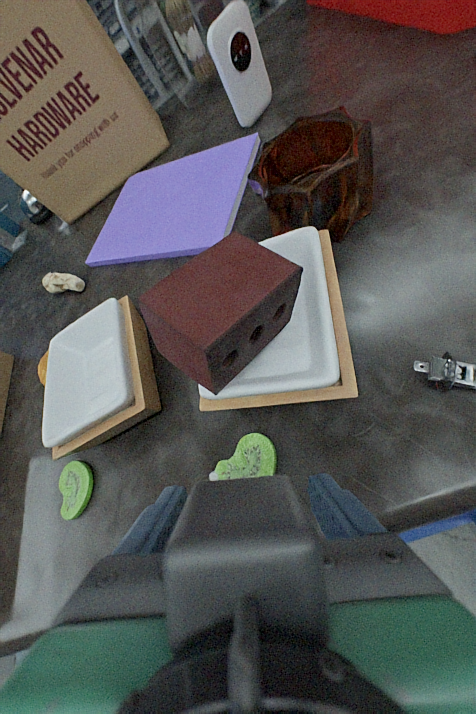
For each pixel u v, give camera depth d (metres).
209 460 0.205
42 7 0.306
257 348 0.172
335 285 0.177
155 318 0.138
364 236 0.224
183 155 0.416
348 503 0.102
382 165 0.245
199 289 0.142
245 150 0.330
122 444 0.247
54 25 0.318
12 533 0.261
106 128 0.404
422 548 0.759
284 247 0.198
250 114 0.354
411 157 0.235
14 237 0.588
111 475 0.238
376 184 0.239
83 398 0.256
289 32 0.426
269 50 0.431
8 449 0.315
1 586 0.242
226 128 0.392
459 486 0.141
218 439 0.209
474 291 0.174
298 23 0.425
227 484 0.066
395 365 0.176
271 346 0.196
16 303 0.464
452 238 0.193
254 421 0.202
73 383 0.259
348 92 0.306
